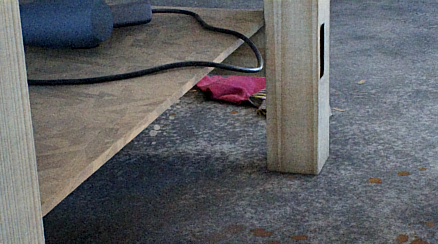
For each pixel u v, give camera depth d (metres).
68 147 0.928
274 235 1.310
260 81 1.962
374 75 2.048
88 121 1.003
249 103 1.887
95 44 1.279
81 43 1.265
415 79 2.009
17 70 0.569
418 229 1.313
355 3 2.771
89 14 1.247
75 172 0.865
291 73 1.470
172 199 1.441
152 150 1.647
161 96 1.081
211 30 1.373
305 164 1.515
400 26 2.476
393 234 1.301
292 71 1.469
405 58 2.173
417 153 1.593
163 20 1.461
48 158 0.901
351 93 1.929
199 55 1.251
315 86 1.465
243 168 1.554
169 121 1.795
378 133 1.694
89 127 0.984
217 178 1.516
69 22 1.252
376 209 1.382
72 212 1.407
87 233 1.336
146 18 1.407
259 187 1.475
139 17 1.395
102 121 1.001
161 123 1.785
